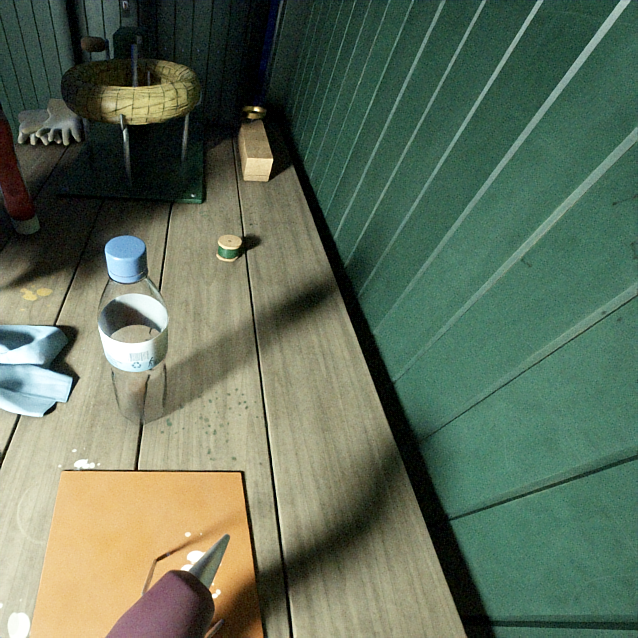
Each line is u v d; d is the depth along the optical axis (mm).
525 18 301
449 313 364
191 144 856
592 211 242
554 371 259
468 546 322
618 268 225
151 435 371
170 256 575
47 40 1752
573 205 254
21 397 387
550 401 260
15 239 600
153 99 587
